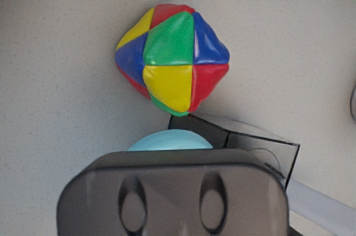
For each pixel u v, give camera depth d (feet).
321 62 1.621
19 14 1.066
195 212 0.324
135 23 1.222
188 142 0.789
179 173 0.319
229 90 1.447
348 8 1.615
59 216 0.321
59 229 0.322
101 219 0.322
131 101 1.281
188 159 0.340
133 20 1.216
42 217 1.241
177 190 0.321
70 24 1.134
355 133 1.832
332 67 1.657
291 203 1.444
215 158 0.347
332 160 1.805
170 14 1.117
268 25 1.453
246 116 1.513
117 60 1.165
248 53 1.444
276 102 1.564
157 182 0.320
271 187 0.323
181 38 1.091
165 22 1.096
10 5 1.051
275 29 1.473
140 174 0.318
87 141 1.247
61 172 1.233
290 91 1.584
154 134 0.796
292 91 1.588
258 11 1.418
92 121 1.238
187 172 0.319
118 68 1.203
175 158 0.347
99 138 1.263
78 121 1.217
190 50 1.113
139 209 0.329
